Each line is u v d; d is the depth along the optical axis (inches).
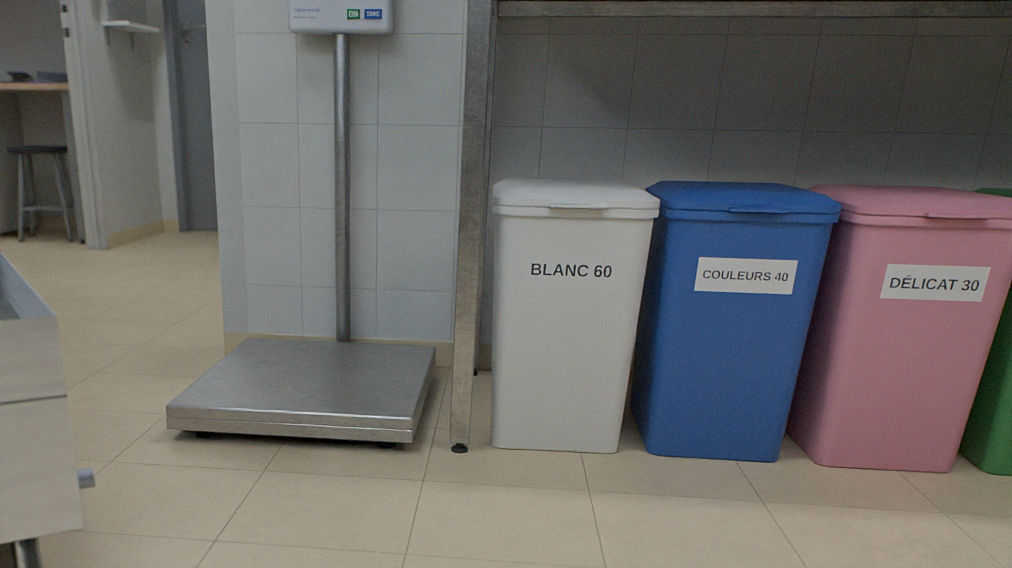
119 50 171.30
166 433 72.89
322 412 68.37
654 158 83.43
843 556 53.67
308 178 88.25
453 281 90.17
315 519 57.65
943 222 59.37
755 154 82.18
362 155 86.77
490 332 91.61
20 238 179.99
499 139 84.59
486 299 90.41
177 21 184.62
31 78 187.06
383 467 66.38
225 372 78.66
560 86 82.20
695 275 63.39
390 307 92.01
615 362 66.47
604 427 68.63
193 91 189.37
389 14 78.79
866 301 62.28
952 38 76.76
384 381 76.60
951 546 55.15
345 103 82.82
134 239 182.92
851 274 62.35
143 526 56.36
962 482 65.10
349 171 85.46
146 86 185.03
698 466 67.41
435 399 82.65
